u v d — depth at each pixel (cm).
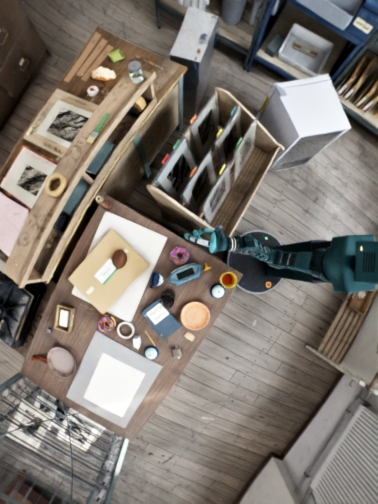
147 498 233.6
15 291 148.1
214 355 233.5
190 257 142.7
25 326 158.1
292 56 207.0
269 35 207.0
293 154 187.5
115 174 160.6
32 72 224.6
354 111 210.8
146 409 142.9
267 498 204.0
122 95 114.9
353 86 195.4
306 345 232.5
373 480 149.5
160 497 233.8
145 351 140.5
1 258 164.4
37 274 136.5
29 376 141.9
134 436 142.9
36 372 141.9
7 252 138.2
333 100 147.9
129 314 141.7
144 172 214.1
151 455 233.5
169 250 142.6
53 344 142.0
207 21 148.9
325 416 216.9
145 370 142.2
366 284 75.1
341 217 234.5
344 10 154.6
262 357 234.2
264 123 187.5
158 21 222.9
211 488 234.5
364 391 192.9
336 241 79.4
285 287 234.1
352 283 75.0
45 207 114.8
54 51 229.7
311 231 234.1
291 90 147.5
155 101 138.2
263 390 234.4
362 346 212.5
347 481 160.1
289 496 187.0
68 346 142.1
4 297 148.0
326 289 234.6
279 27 207.1
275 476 209.7
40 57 220.2
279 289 234.0
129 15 230.5
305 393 235.1
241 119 154.5
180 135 232.2
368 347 204.0
